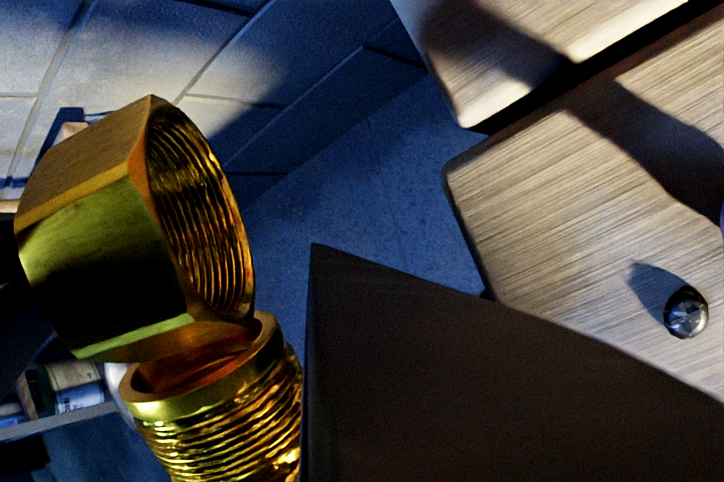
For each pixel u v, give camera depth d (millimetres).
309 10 578
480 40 105
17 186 659
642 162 86
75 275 58
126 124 63
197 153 84
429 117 879
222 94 690
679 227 82
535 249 102
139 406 69
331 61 716
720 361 77
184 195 89
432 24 112
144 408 69
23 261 58
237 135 831
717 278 78
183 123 78
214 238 89
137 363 85
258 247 1190
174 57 561
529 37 98
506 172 105
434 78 115
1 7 348
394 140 929
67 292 59
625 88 86
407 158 916
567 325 99
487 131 117
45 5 380
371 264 64
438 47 112
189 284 60
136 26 477
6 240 61
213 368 95
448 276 885
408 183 919
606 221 92
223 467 70
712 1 77
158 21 486
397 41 725
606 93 89
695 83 77
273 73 690
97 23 442
